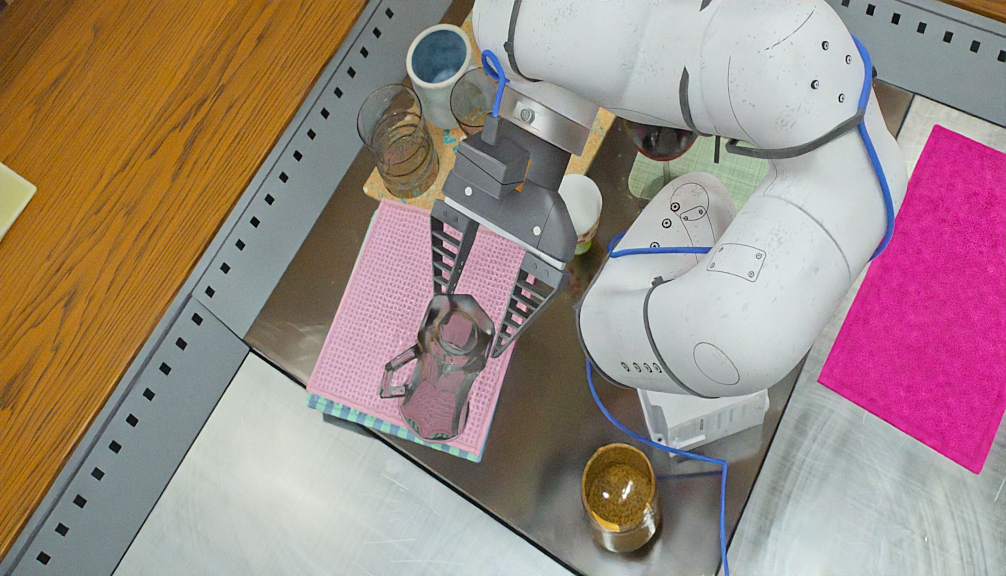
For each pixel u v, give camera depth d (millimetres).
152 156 1168
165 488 1108
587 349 741
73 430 1026
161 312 1071
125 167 1170
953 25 1041
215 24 1308
